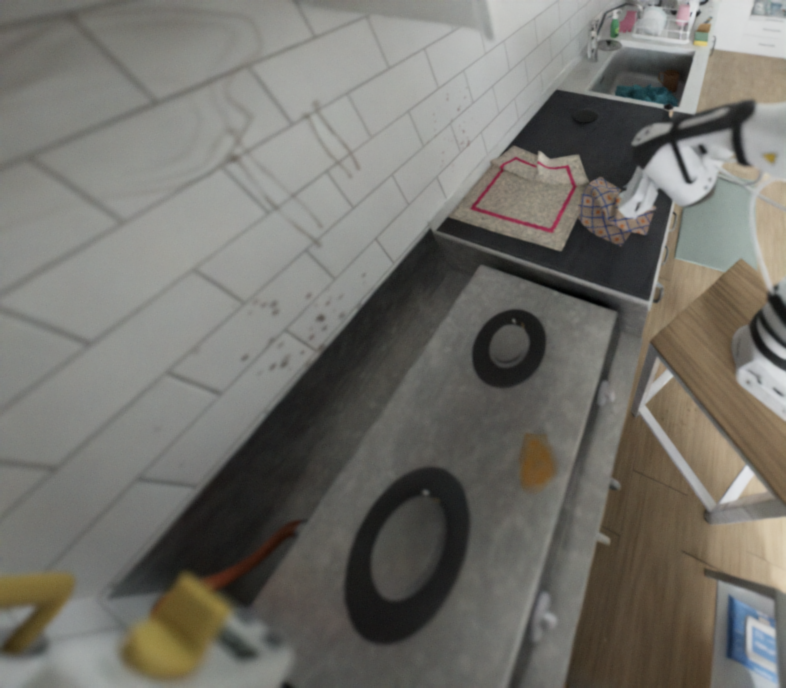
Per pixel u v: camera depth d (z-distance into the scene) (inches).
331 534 20.45
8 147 12.20
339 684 16.74
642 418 51.16
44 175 13.02
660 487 45.56
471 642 17.62
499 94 41.52
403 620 18.09
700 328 33.83
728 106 20.13
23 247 12.94
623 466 47.14
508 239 34.48
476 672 16.97
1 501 13.74
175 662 8.69
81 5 12.96
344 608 18.43
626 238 34.47
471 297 31.44
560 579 22.73
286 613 18.32
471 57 35.06
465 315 30.20
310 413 26.21
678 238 74.94
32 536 14.70
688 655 35.97
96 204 14.35
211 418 20.11
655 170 24.76
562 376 26.63
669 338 33.14
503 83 41.82
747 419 28.35
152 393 17.37
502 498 21.57
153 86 15.12
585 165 42.71
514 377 26.52
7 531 14.05
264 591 18.87
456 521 20.79
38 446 14.32
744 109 18.90
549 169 41.51
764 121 18.21
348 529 20.60
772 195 84.68
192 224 17.38
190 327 18.23
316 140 22.27
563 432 24.04
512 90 44.20
